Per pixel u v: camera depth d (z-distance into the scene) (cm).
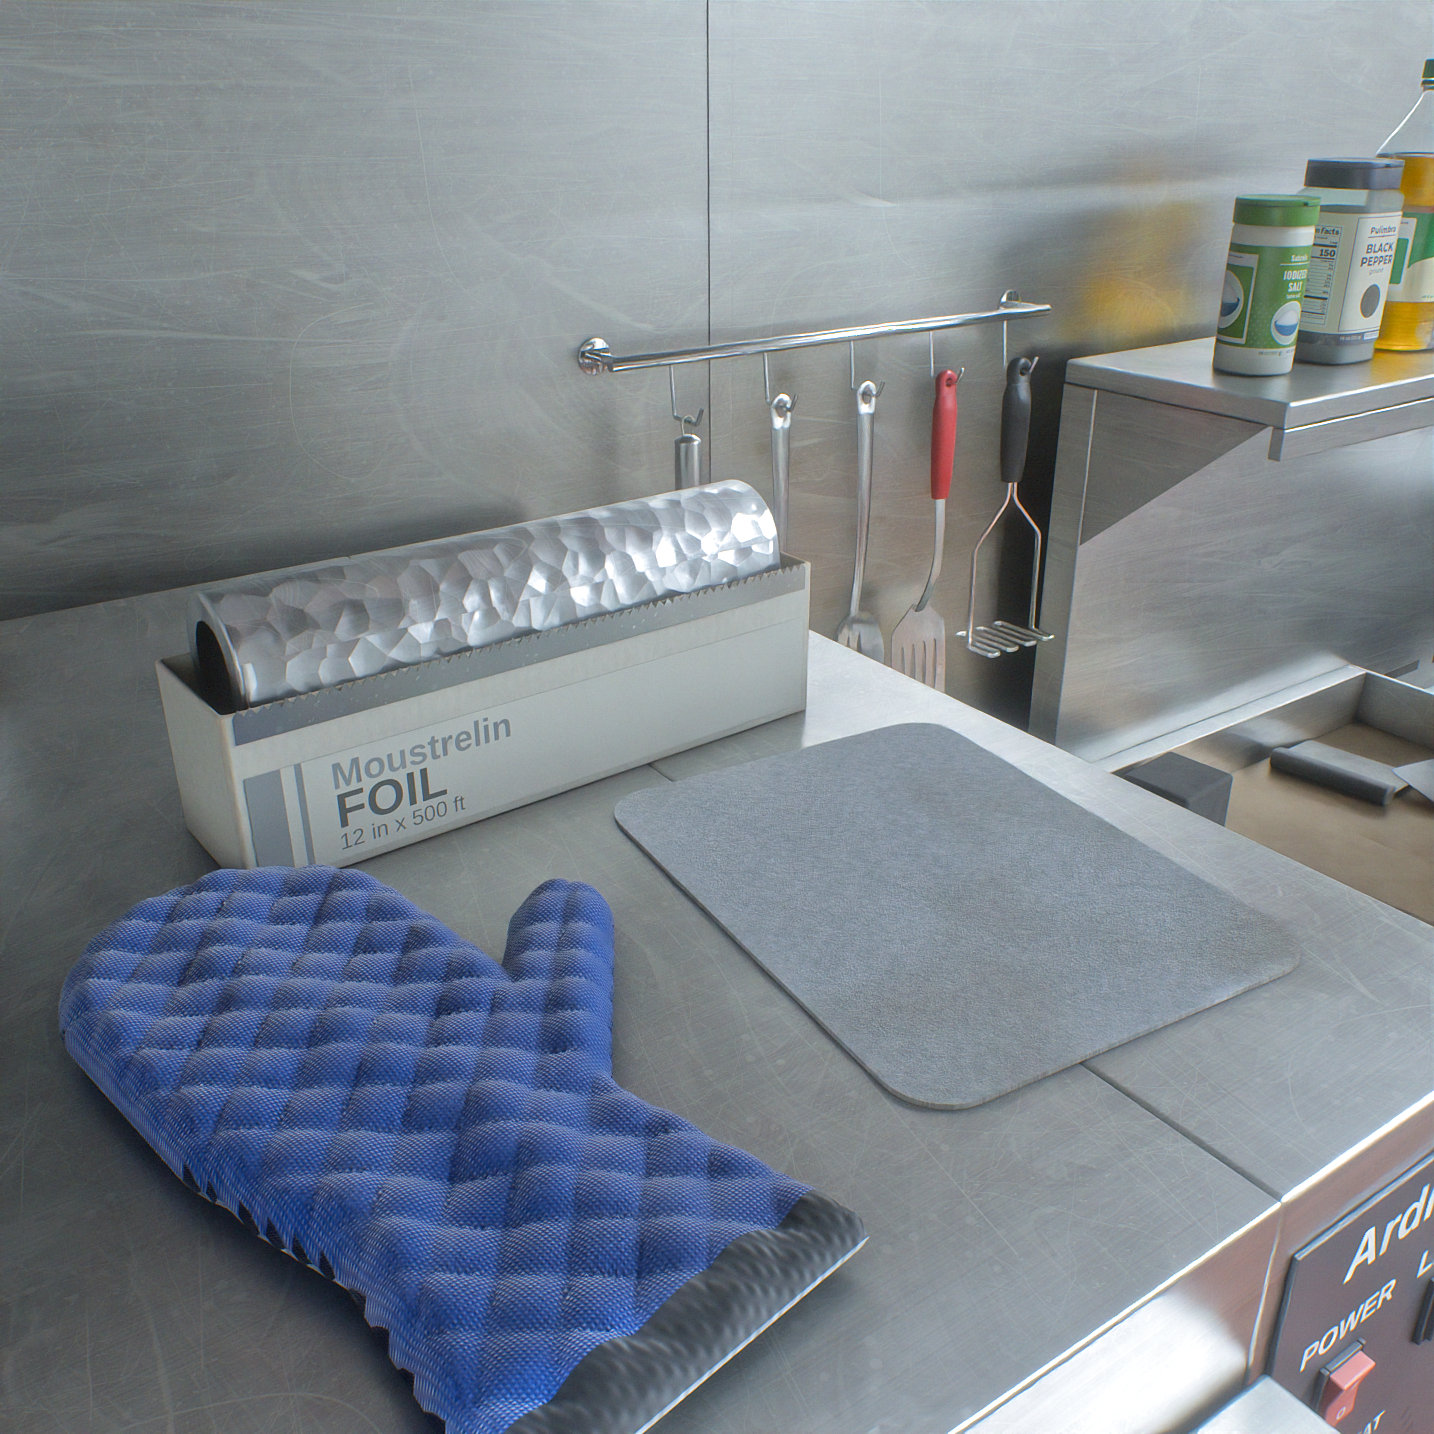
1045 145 138.4
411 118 101.7
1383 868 157.9
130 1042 48.3
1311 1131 48.0
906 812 68.5
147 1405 38.2
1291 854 160.8
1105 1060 51.5
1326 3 155.2
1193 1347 44.7
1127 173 146.4
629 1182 41.9
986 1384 38.8
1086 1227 44.0
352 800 63.3
